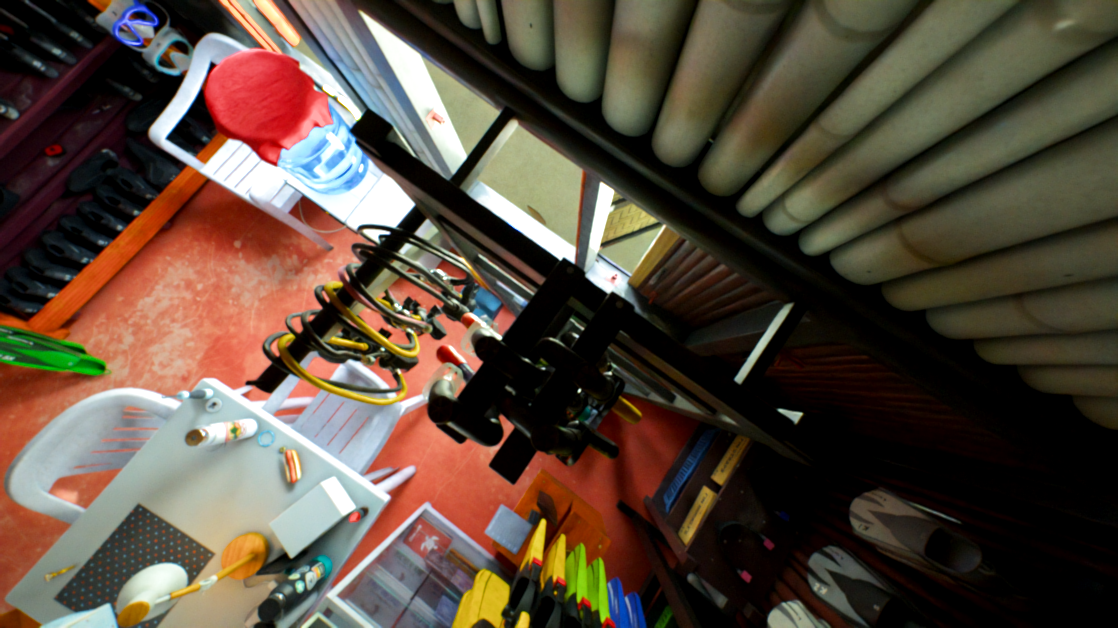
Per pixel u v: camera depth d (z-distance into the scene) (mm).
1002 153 435
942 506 1367
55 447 1903
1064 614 1000
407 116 1488
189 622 1813
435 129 1515
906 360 767
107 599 1827
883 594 1124
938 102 429
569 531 2124
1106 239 464
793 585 1666
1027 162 454
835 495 1757
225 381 2647
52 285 2600
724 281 1311
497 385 498
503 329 2679
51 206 2697
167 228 2737
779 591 1712
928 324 728
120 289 2723
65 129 2656
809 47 451
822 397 1520
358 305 863
